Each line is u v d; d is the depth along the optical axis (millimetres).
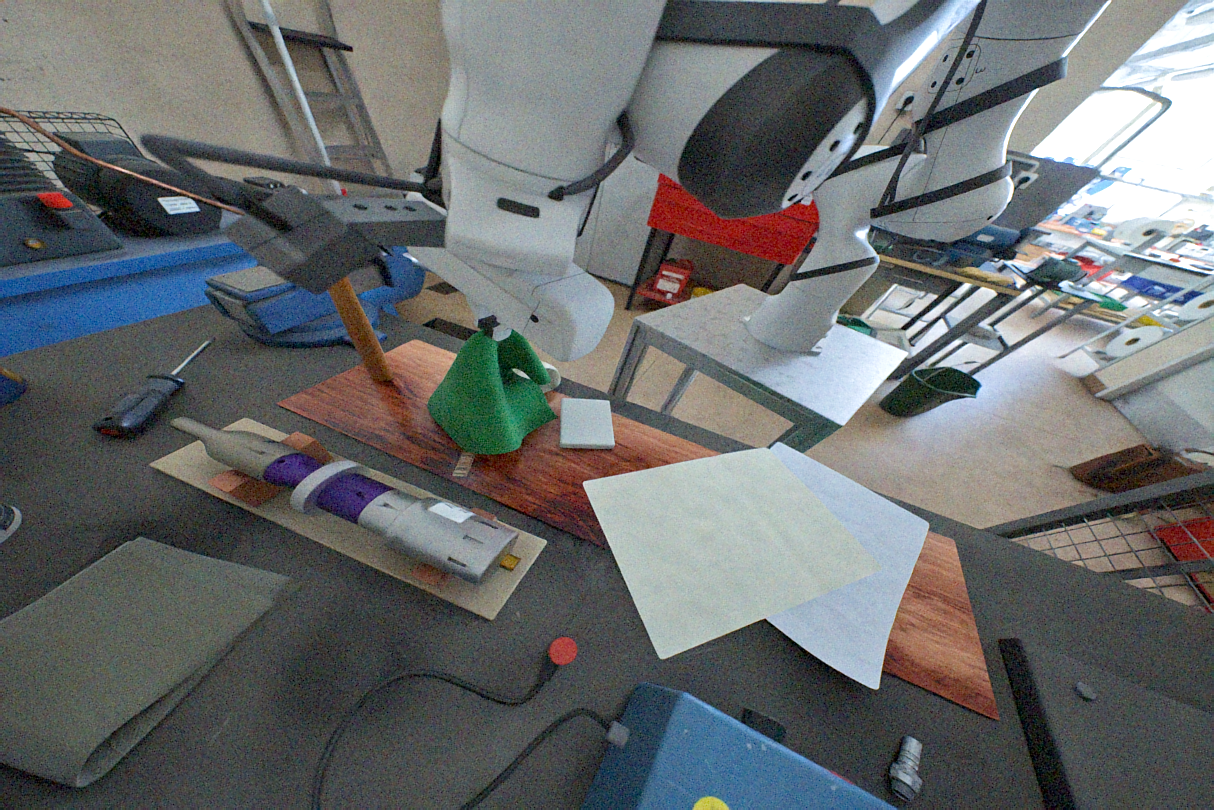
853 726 296
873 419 1977
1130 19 1411
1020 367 2840
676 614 336
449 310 2098
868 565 405
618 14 138
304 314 512
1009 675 344
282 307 482
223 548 318
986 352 2956
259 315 464
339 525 338
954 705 320
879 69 162
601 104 167
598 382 1824
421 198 264
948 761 289
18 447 354
